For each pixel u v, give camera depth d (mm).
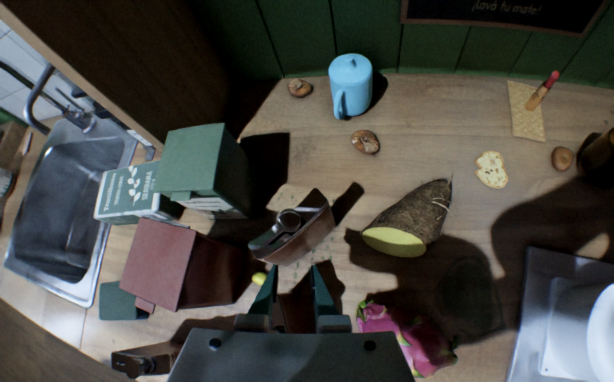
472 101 403
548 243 295
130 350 267
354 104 392
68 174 697
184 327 358
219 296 314
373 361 109
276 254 276
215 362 106
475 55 379
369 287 333
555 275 269
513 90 390
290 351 116
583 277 256
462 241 327
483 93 404
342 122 437
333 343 122
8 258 504
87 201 731
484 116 388
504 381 247
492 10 290
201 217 423
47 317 413
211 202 320
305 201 272
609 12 227
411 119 413
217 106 462
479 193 346
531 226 310
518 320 268
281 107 476
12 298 454
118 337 370
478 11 298
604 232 275
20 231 541
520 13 280
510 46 344
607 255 263
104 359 358
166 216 403
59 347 1308
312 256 364
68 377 1215
